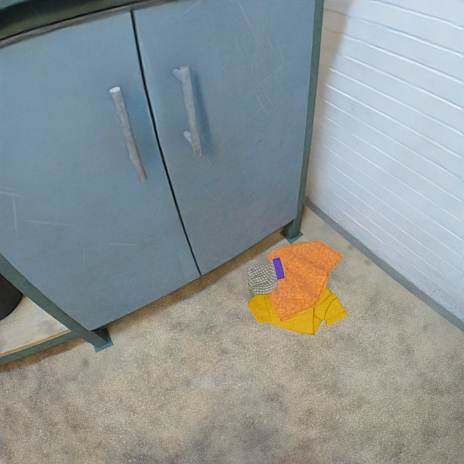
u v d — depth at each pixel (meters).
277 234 0.963
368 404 0.470
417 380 0.502
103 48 0.336
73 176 0.370
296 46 0.548
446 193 0.578
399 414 0.431
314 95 0.672
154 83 0.401
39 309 0.510
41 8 0.283
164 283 0.598
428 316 0.660
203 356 0.600
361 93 0.708
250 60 0.494
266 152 0.622
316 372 0.563
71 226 0.394
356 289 0.771
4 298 0.459
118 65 0.357
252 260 0.874
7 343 0.404
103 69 0.346
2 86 0.268
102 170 0.399
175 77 0.419
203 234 0.608
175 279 0.617
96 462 0.293
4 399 0.349
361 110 0.724
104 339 0.576
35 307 0.511
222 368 0.574
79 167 0.372
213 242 0.644
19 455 0.228
